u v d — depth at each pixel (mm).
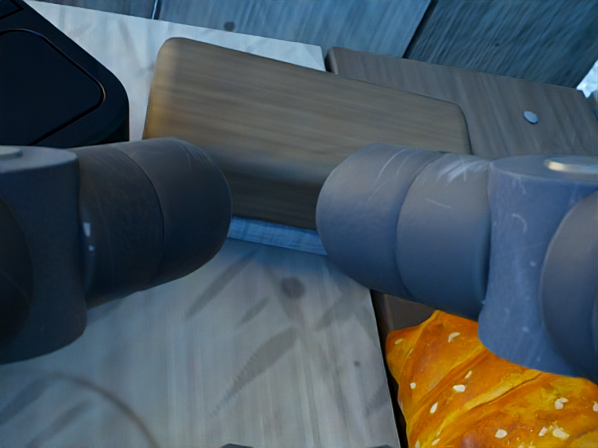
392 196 75
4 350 63
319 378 216
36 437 183
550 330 61
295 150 214
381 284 79
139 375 200
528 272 64
